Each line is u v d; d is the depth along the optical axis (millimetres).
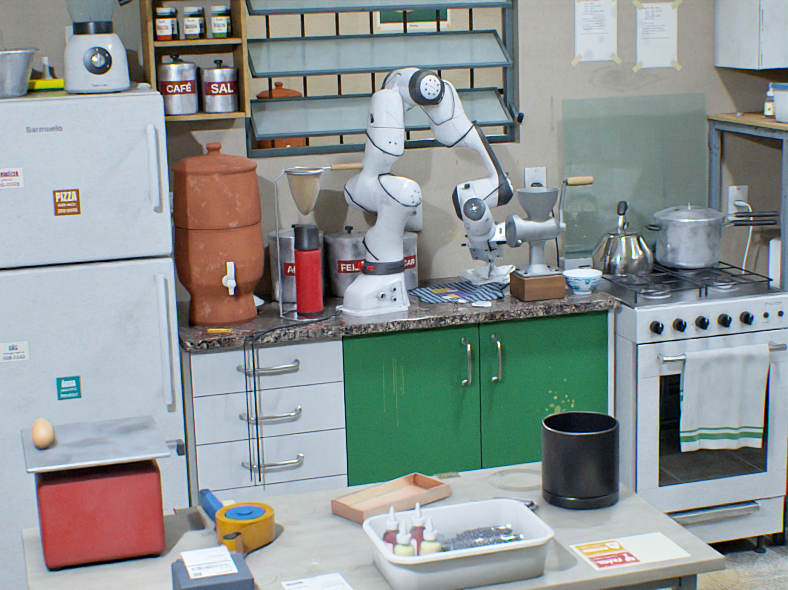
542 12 4511
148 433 2592
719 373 4174
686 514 4285
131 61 4167
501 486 2860
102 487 2482
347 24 7538
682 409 4157
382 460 4106
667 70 4677
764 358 4200
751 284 4425
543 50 4536
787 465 4641
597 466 2694
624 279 4511
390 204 4042
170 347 3680
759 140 4826
